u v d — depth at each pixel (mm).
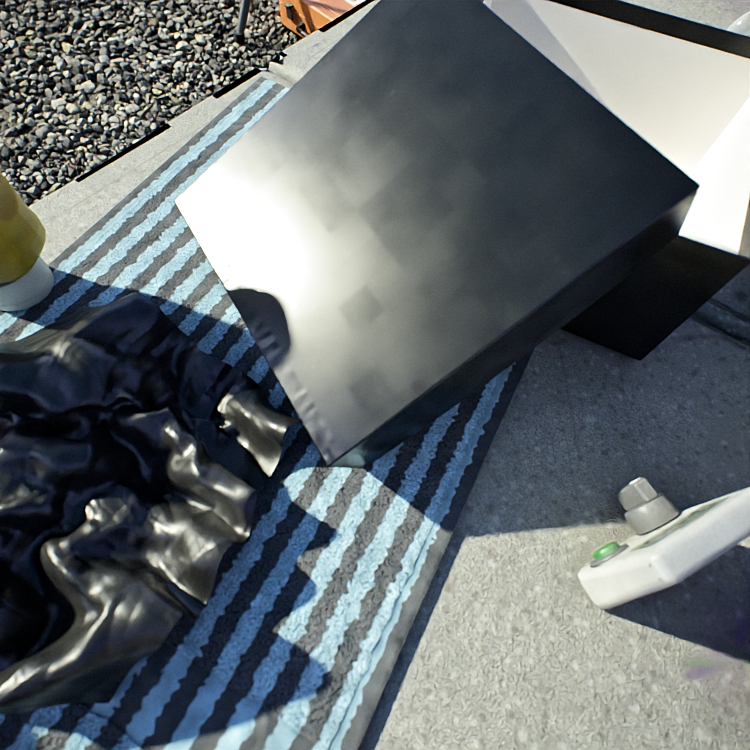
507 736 234
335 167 276
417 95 265
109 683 222
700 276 260
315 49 478
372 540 266
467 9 264
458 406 307
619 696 245
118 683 225
